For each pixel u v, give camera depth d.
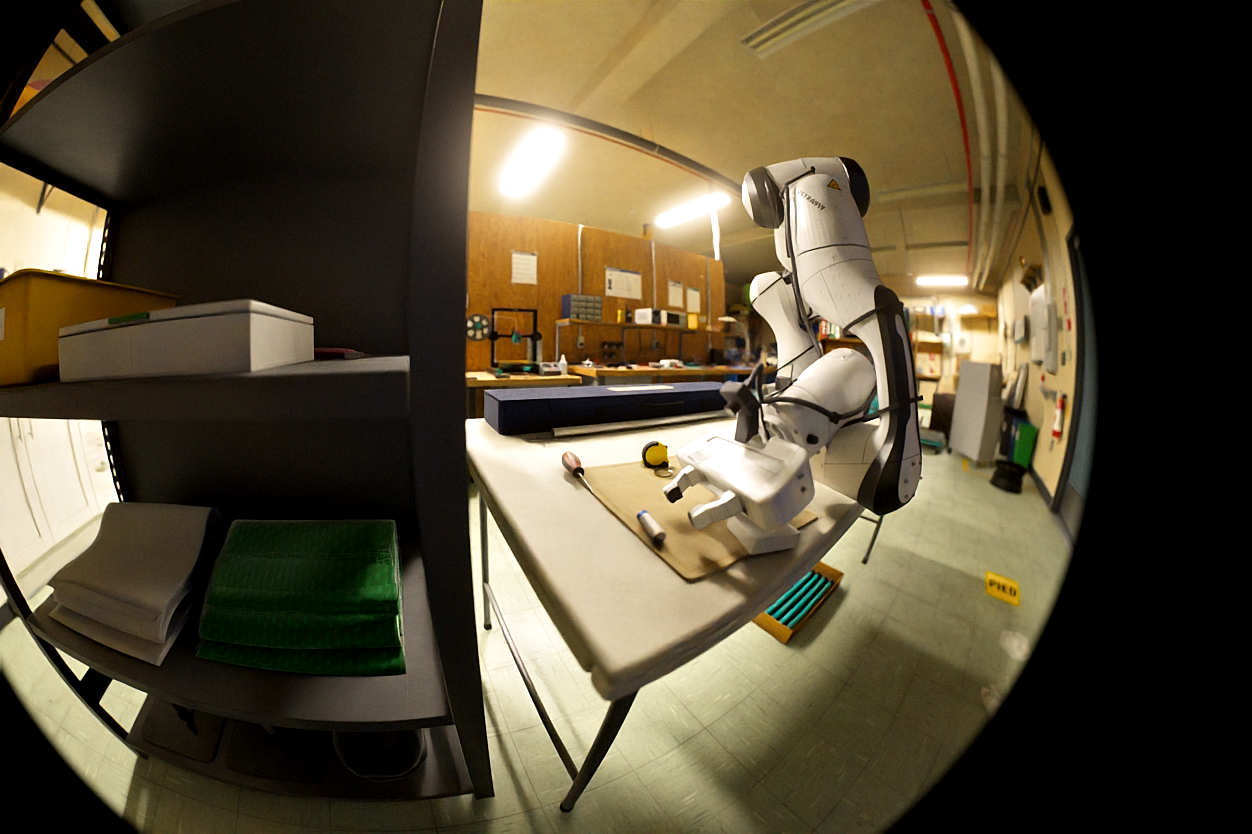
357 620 0.362
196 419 0.170
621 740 0.473
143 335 0.178
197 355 0.203
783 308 0.557
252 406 0.185
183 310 0.193
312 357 0.403
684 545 0.278
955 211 1.184
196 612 0.309
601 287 2.949
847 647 0.487
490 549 1.415
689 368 2.569
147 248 0.438
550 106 2.400
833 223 0.234
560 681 0.696
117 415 0.141
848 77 0.901
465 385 0.230
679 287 3.248
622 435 0.711
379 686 0.295
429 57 0.302
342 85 0.326
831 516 0.271
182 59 0.141
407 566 0.580
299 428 0.628
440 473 0.231
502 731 0.529
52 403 0.104
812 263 0.273
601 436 0.707
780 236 0.455
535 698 0.483
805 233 0.272
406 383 0.218
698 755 0.371
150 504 0.400
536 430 0.735
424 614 0.452
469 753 0.288
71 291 0.162
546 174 3.470
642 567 0.258
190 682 0.182
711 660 0.673
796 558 0.221
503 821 0.272
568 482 0.463
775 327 0.594
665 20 1.059
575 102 2.202
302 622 0.334
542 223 2.704
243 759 0.227
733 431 0.375
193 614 0.302
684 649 0.165
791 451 0.230
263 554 0.424
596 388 0.906
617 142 2.522
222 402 0.177
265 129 0.374
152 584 0.265
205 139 0.329
